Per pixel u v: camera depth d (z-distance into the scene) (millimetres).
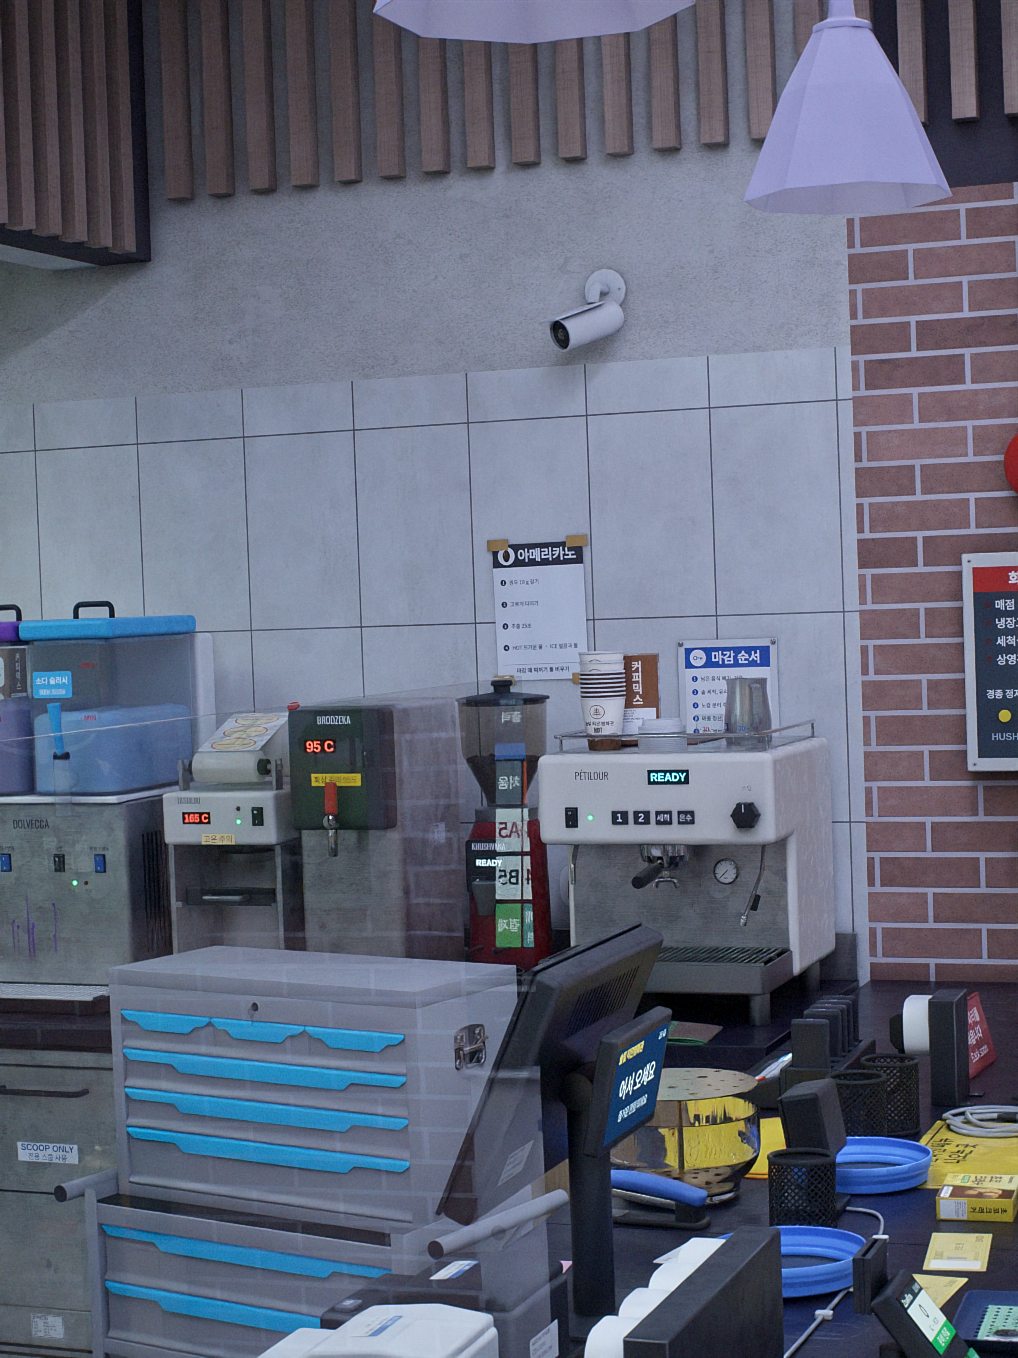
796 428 4662
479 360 4882
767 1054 4027
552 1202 3677
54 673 4682
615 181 4765
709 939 4383
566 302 4812
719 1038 4111
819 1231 2733
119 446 5178
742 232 4680
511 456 4868
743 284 4685
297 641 5053
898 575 4607
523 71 4778
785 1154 2847
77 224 4774
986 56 4501
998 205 4507
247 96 4990
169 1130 3807
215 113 5017
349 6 4908
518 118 4786
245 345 5063
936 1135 3326
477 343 4882
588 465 4812
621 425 4785
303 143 4951
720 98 4642
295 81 4951
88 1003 4553
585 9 2034
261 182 4988
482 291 4873
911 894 4627
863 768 4648
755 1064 3878
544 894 4630
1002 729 4477
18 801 4715
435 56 4841
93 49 4844
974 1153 3213
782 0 4631
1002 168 4501
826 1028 3514
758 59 4612
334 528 5011
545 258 4823
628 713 4432
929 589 4587
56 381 5224
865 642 4635
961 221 4533
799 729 4688
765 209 3047
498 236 4855
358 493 4989
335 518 5009
